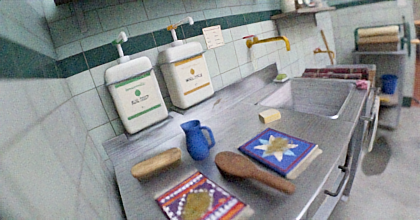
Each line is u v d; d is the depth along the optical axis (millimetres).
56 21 528
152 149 738
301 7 1027
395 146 917
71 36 563
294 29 1256
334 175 407
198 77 685
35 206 130
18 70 212
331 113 839
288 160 415
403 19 888
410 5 859
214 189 413
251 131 639
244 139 605
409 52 866
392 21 1095
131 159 701
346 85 715
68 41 560
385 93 1272
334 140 416
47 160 210
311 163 382
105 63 637
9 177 113
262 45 1057
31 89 245
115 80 538
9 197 100
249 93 1013
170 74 649
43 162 195
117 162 680
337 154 365
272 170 419
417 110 1045
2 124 135
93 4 586
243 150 531
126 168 642
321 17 1571
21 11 272
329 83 800
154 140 753
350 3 1442
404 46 964
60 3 514
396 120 1069
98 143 649
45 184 173
